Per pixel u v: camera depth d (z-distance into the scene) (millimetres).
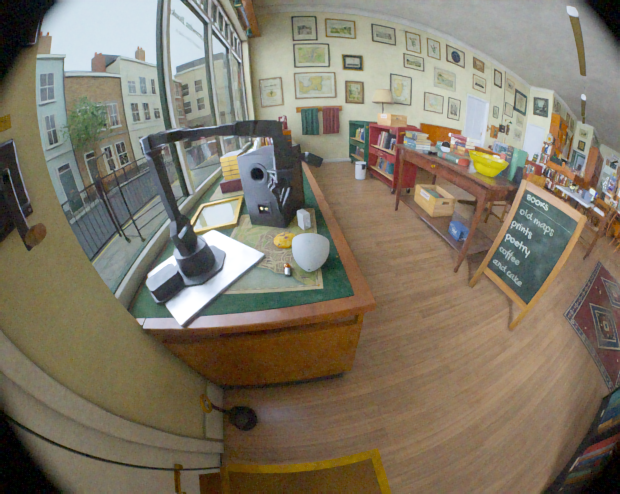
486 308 1065
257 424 659
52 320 126
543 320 844
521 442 323
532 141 3981
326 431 643
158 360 443
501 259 1002
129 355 329
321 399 772
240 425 589
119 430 165
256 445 573
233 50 1833
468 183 1092
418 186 1899
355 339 621
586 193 1113
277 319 469
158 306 483
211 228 813
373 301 501
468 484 282
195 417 495
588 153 2740
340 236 747
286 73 2928
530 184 754
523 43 1211
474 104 3694
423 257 1550
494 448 378
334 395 786
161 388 402
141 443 201
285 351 590
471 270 1375
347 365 769
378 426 641
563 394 373
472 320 1017
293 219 865
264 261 646
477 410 580
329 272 594
